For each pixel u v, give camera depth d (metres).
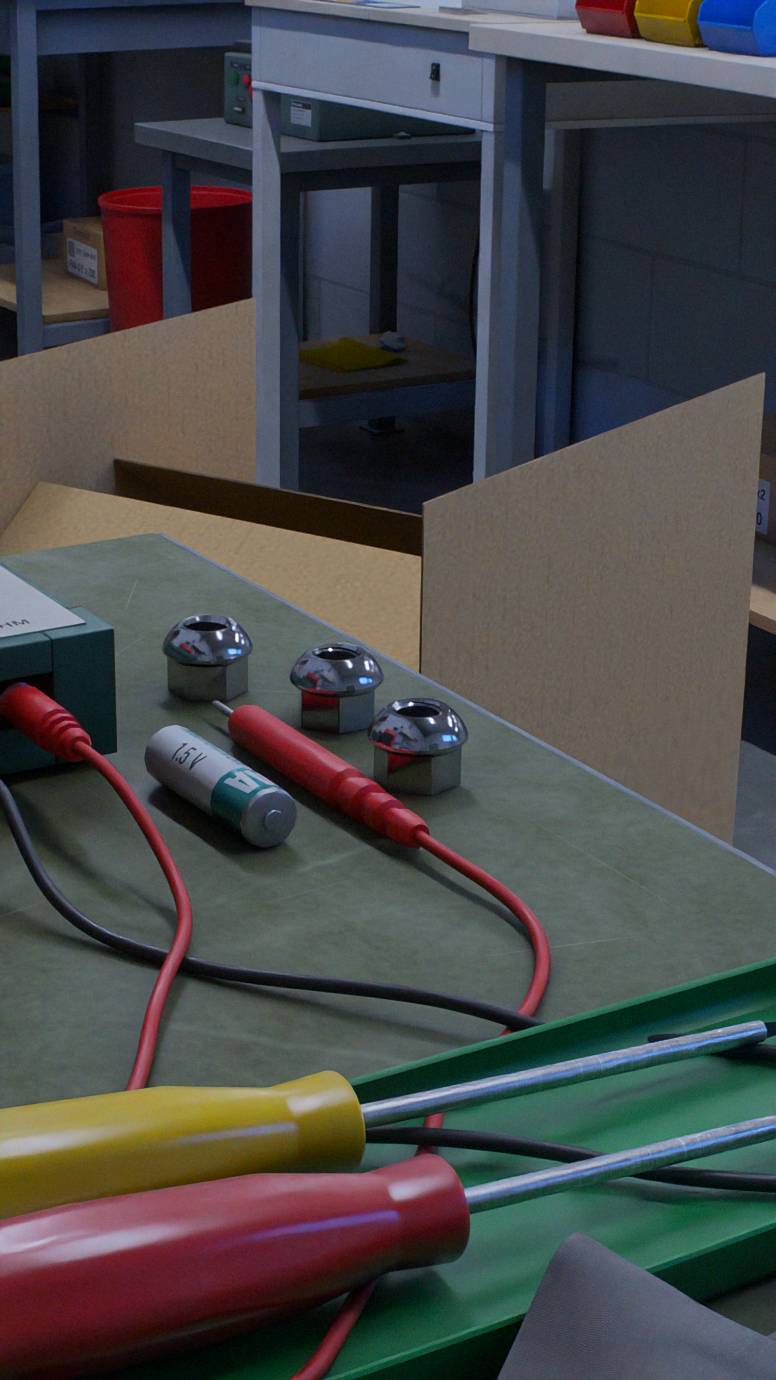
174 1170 0.375
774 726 3.128
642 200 3.913
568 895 0.525
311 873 0.534
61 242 5.469
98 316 4.703
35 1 4.349
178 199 4.171
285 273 3.888
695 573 1.672
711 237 3.780
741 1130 0.405
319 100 3.861
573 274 4.090
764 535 3.228
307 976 0.476
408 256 4.571
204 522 1.671
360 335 4.786
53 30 4.434
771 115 3.371
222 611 0.707
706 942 0.504
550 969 0.492
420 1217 0.366
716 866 0.541
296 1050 0.458
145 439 1.849
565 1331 0.346
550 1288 0.352
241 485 1.766
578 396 4.187
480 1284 0.378
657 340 3.959
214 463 1.932
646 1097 0.433
